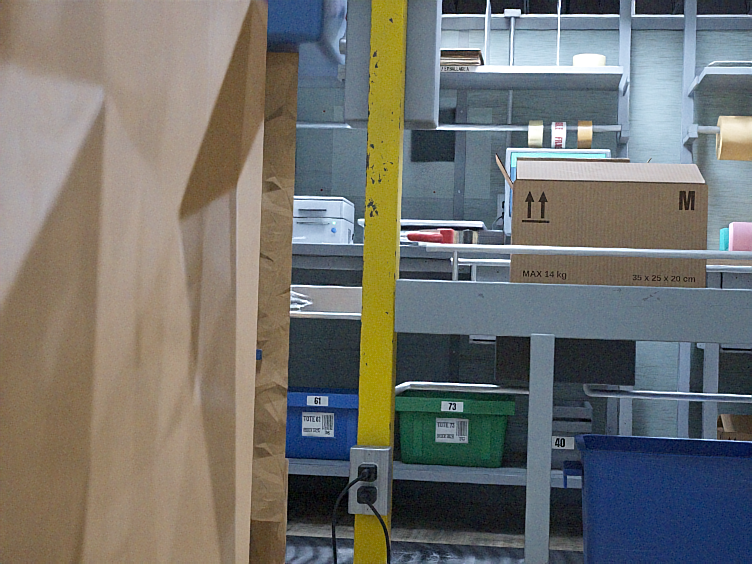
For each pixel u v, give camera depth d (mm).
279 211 2300
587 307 2035
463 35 4593
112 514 152
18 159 122
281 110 2305
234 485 213
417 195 4602
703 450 2462
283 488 2285
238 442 215
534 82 4359
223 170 200
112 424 151
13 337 122
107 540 150
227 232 203
